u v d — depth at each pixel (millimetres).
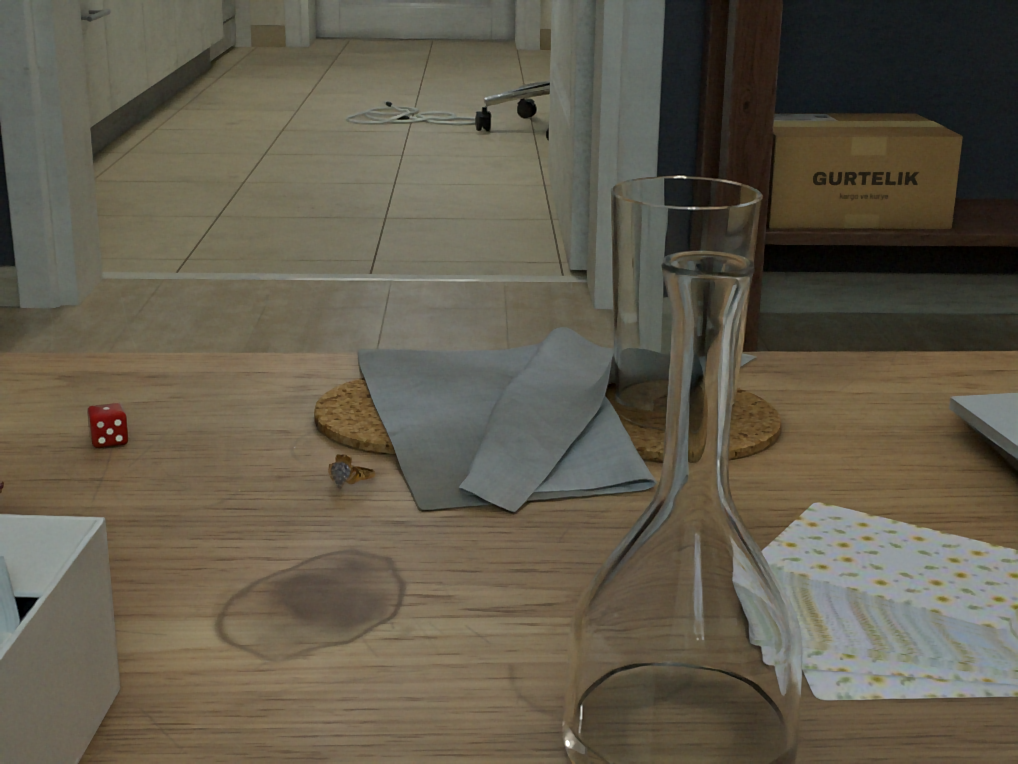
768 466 639
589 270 2415
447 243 2720
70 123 2250
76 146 2285
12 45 2151
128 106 3817
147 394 714
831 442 667
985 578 501
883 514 593
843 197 1994
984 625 470
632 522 582
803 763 427
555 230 2829
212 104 4238
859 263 2310
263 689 461
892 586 494
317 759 425
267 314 2275
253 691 459
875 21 2183
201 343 2133
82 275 2324
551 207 3019
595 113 2311
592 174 2364
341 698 456
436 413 675
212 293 2381
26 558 412
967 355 790
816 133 1979
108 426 644
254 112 4113
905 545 525
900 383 745
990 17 2184
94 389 719
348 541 562
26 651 378
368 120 4012
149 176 3257
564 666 477
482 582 532
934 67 2208
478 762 425
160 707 450
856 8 2176
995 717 451
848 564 510
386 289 2418
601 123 2226
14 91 2174
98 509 587
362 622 500
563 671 474
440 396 696
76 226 2287
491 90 4581
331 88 4574
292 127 3887
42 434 662
